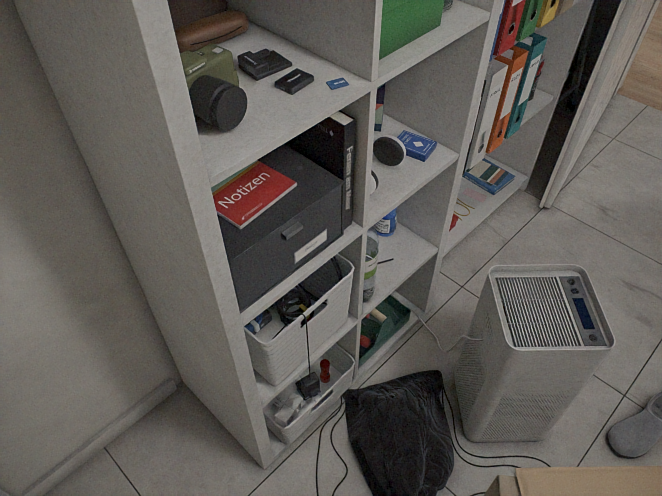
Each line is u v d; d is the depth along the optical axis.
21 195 0.966
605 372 1.691
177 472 1.497
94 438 1.502
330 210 1.046
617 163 2.361
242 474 1.492
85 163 1.019
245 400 1.174
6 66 0.835
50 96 0.909
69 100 0.862
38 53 0.842
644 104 2.658
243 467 1.505
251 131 0.799
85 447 1.485
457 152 1.314
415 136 1.328
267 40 0.981
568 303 1.261
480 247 2.042
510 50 1.521
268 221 0.955
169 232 0.869
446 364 1.714
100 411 1.465
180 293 1.048
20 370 1.182
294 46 0.966
